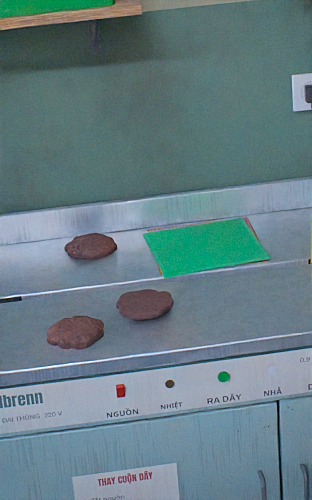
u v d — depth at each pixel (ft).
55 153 8.803
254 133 8.948
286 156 9.041
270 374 7.350
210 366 7.294
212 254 8.364
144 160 8.908
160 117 8.814
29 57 8.543
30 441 7.311
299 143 9.019
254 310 7.574
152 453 7.448
